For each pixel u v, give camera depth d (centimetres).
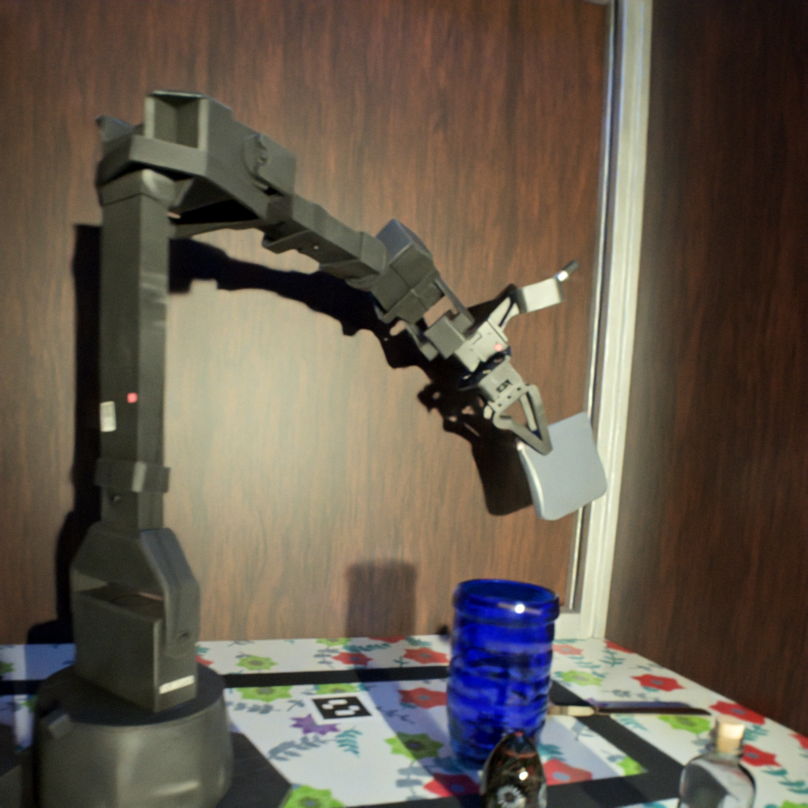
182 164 36.1
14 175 66.6
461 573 82.8
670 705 62.5
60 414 70.8
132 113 68.0
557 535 84.9
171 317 71.7
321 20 70.5
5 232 67.2
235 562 76.9
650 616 75.7
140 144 35.4
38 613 73.2
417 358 77.9
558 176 78.4
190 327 72.3
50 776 38.0
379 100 72.9
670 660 72.3
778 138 58.1
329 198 73.3
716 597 66.1
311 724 56.5
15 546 71.7
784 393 58.4
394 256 57.1
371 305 75.9
